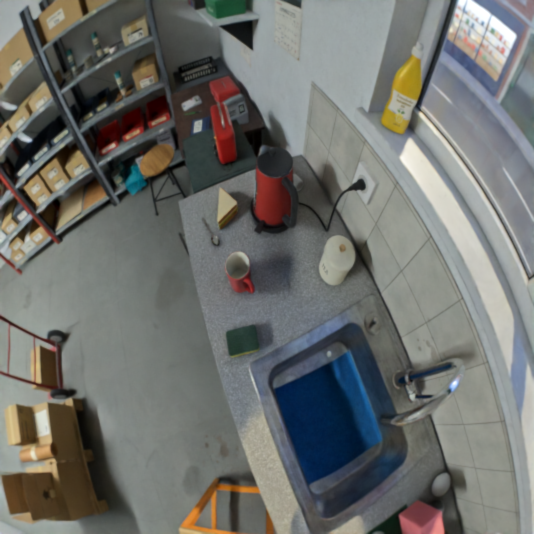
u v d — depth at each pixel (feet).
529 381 0.835
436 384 1.779
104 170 6.856
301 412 2.485
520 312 1.040
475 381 1.267
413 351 2.084
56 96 3.231
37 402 4.102
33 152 3.939
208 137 3.682
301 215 2.863
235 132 3.718
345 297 2.456
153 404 4.558
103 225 6.483
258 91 4.186
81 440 3.962
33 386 3.663
